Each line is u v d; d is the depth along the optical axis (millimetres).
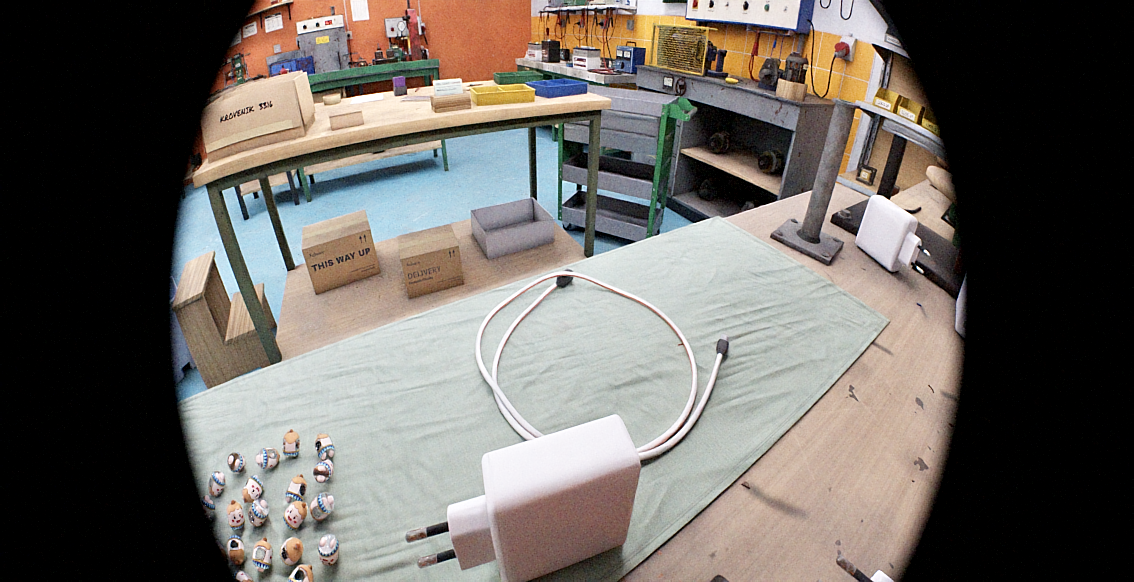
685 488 205
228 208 2945
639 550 179
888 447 222
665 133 1980
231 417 224
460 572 169
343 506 188
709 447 225
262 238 2462
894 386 264
